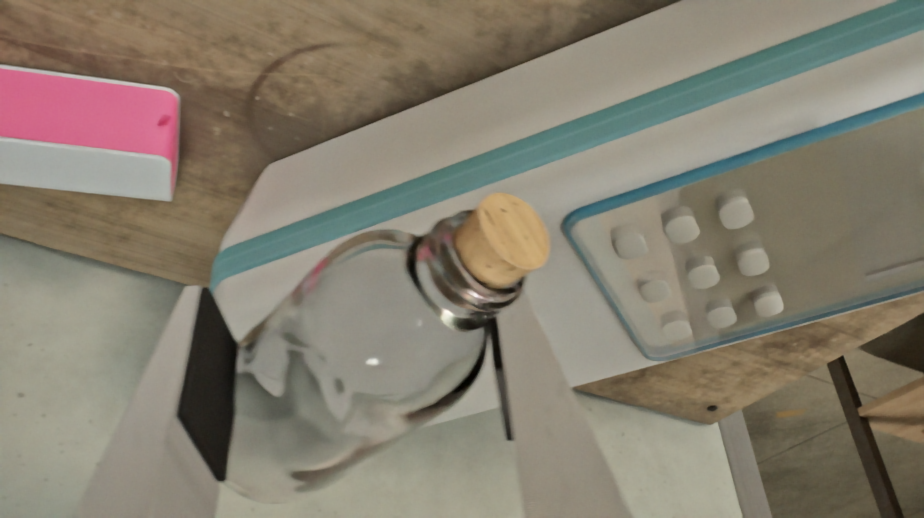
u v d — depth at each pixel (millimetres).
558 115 248
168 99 282
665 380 474
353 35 272
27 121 269
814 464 2663
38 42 265
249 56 275
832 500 2937
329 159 293
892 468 2736
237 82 284
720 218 241
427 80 289
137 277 367
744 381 481
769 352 456
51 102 272
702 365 463
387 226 254
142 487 146
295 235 267
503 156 247
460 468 409
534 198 237
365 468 380
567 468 138
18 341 325
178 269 363
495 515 406
